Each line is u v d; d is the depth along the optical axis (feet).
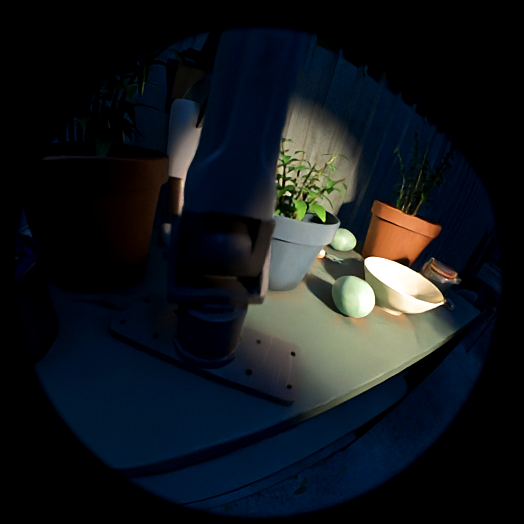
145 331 0.690
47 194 0.531
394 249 1.645
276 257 0.982
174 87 0.918
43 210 0.560
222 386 0.631
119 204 0.671
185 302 0.541
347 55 1.469
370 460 2.770
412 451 2.903
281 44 0.302
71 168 0.506
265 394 0.608
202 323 0.552
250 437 0.548
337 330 0.976
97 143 0.592
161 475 1.113
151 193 0.783
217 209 0.461
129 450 0.424
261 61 0.316
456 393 4.120
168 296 0.523
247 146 0.399
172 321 0.756
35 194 0.523
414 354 0.937
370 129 1.919
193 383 0.617
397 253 1.648
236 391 0.627
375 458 2.801
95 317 0.720
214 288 0.607
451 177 2.986
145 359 0.641
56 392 0.468
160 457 0.432
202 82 1.268
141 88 0.589
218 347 0.607
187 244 0.484
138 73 0.554
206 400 0.582
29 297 0.462
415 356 0.930
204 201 0.444
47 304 0.555
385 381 2.150
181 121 0.959
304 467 2.245
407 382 2.185
